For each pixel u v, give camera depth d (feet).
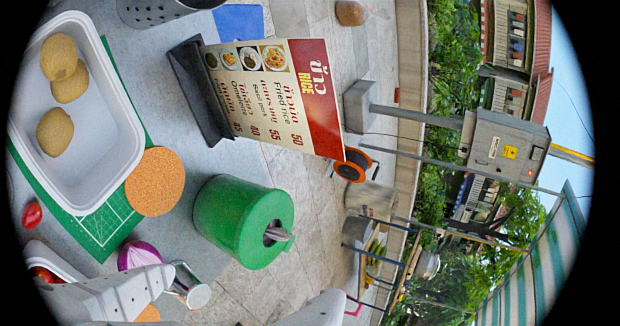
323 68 0.797
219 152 1.428
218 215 1.228
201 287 1.184
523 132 4.079
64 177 0.702
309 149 1.098
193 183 1.315
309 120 0.986
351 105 6.541
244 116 1.184
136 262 0.934
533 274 5.650
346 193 8.070
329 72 0.796
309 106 0.938
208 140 1.322
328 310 0.226
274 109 1.047
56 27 0.430
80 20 0.487
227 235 1.182
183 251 1.323
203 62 1.066
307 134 1.043
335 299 0.251
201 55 1.053
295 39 0.773
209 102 1.235
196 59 1.066
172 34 1.003
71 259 0.739
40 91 0.546
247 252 1.178
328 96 0.863
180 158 1.216
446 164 6.907
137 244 0.949
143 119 1.000
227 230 1.183
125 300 0.222
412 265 8.128
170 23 0.974
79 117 0.727
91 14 0.643
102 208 0.876
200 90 1.204
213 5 0.720
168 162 1.127
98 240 0.863
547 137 3.734
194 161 1.294
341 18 5.512
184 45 1.042
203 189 1.350
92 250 0.834
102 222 0.879
